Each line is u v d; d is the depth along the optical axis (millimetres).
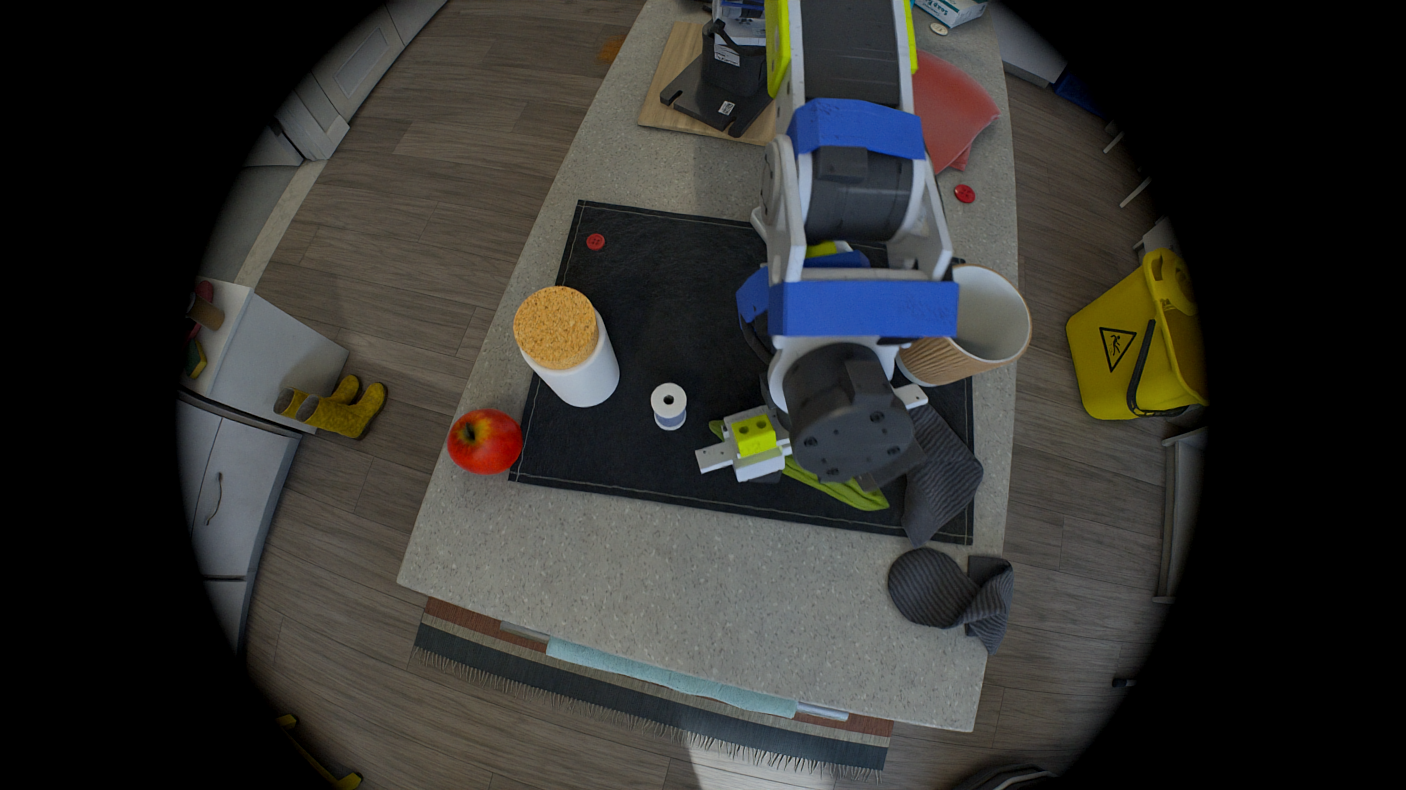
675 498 452
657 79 589
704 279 514
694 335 496
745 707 528
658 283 512
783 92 223
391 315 1487
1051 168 1744
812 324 211
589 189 548
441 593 426
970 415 481
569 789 1143
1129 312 1233
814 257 263
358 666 1202
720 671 415
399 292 1510
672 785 1154
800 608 431
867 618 430
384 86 1780
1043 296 1571
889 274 211
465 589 428
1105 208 1706
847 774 1168
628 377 482
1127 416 1382
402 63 1821
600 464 458
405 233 1572
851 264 259
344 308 1491
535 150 1676
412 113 1730
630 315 501
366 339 1463
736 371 486
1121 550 1338
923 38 649
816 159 199
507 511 448
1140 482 1399
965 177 571
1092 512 1370
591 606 428
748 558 442
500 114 1725
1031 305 1559
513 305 505
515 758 1159
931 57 568
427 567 432
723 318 502
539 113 1727
